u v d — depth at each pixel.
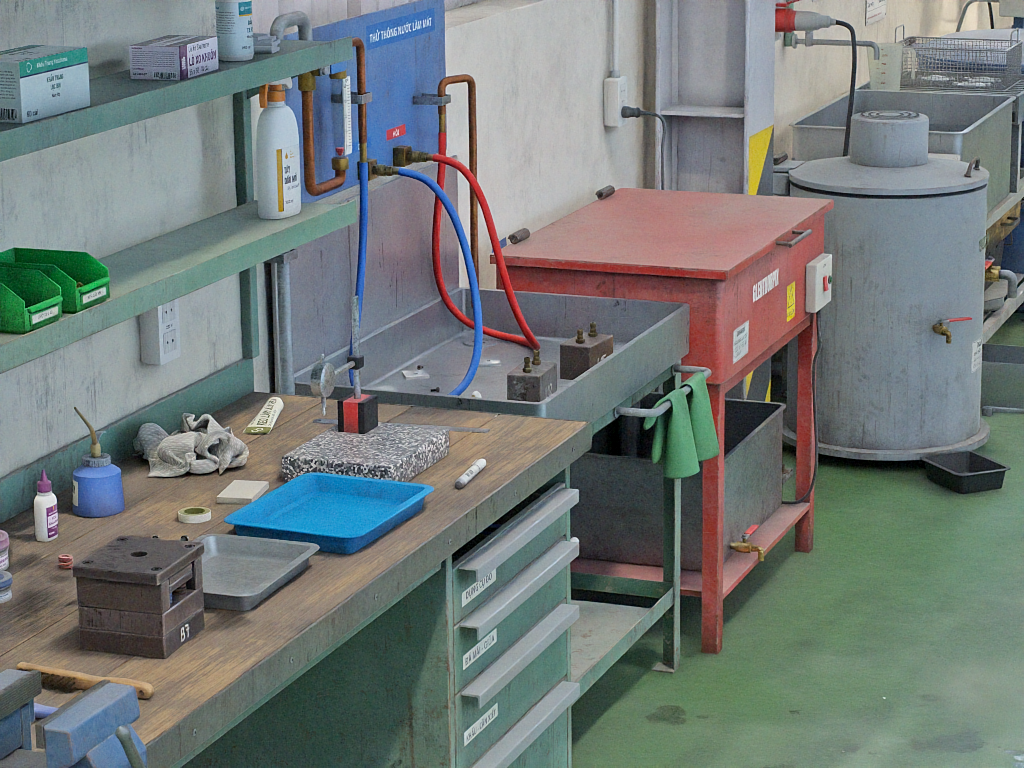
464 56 5.954
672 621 5.959
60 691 3.494
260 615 3.780
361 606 3.887
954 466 7.452
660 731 5.604
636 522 6.236
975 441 7.561
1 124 3.868
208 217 4.764
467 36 5.961
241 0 4.516
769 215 6.407
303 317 5.223
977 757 5.444
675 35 7.114
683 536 6.200
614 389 5.332
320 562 4.013
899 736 5.561
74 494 4.261
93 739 2.933
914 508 7.141
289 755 4.480
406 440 4.510
